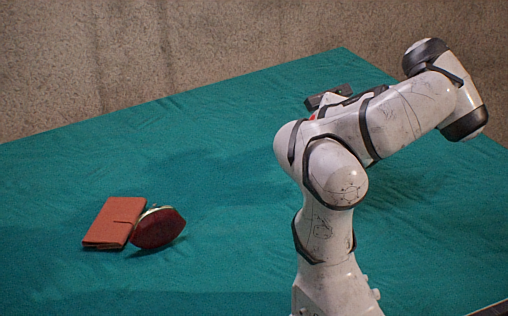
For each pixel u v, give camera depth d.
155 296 2.562
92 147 3.189
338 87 2.961
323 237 2.322
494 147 3.014
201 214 2.843
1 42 3.226
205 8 3.461
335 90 2.954
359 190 2.216
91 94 3.406
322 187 2.207
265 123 3.231
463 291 2.488
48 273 2.672
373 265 2.599
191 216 2.839
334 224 2.302
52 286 2.625
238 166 3.034
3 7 3.190
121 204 2.861
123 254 2.717
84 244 2.743
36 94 3.331
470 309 2.431
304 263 2.375
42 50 3.288
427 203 2.805
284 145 2.327
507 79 4.077
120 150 3.162
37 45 3.276
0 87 3.275
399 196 2.843
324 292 2.359
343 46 3.726
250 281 2.583
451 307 2.443
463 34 3.917
